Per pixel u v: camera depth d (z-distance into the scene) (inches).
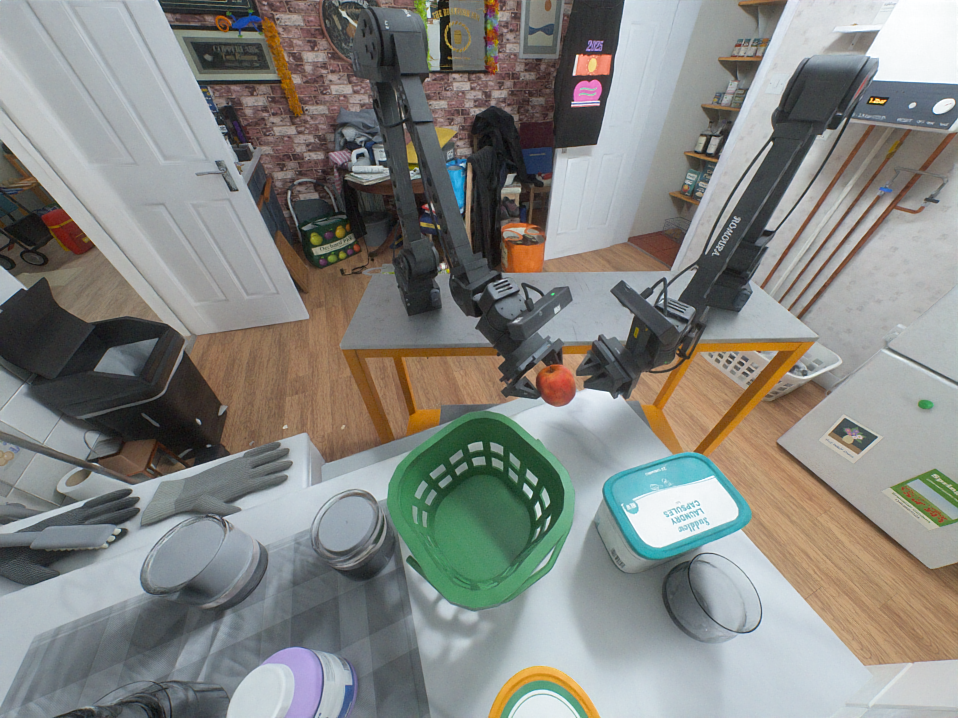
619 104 93.87
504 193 126.04
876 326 64.74
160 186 64.77
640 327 20.10
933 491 44.84
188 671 15.47
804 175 68.92
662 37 86.93
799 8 63.42
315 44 97.15
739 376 77.28
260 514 20.69
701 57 99.48
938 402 42.34
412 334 31.89
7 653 15.97
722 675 15.49
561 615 17.07
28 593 17.70
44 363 43.22
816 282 71.63
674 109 106.92
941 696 12.17
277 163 111.11
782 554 49.98
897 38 46.95
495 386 74.63
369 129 102.45
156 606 17.26
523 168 125.39
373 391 36.18
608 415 26.49
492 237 118.48
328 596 17.58
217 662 15.69
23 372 42.93
